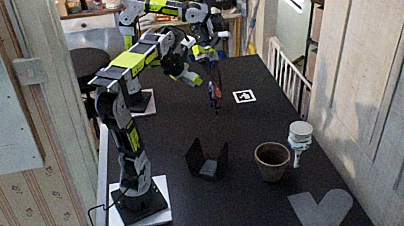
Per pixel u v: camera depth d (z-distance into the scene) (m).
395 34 0.952
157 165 1.326
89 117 2.451
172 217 1.140
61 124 1.296
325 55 1.343
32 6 1.063
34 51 1.131
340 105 1.289
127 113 0.959
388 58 0.993
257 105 1.589
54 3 1.126
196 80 1.149
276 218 1.118
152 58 1.018
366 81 1.111
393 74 0.987
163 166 1.320
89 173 1.469
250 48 2.714
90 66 2.140
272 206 1.154
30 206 1.499
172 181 1.260
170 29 1.119
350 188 1.305
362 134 1.174
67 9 2.631
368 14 1.054
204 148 1.386
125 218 1.111
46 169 1.411
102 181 1.280
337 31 1.235
